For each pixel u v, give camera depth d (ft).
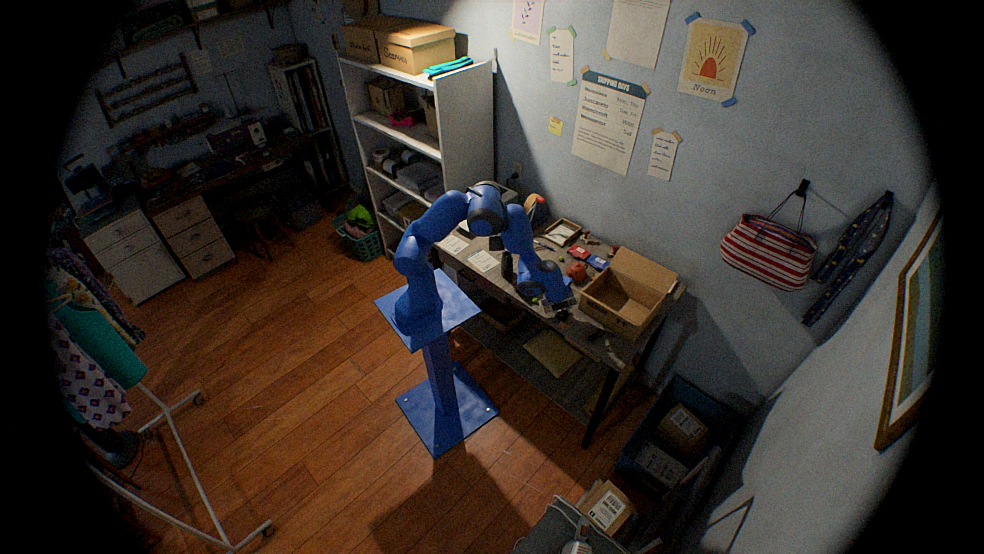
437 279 5.865
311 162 11.177
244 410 7.463
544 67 5.693
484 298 8.742
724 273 5.383
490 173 7.497
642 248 6.186
